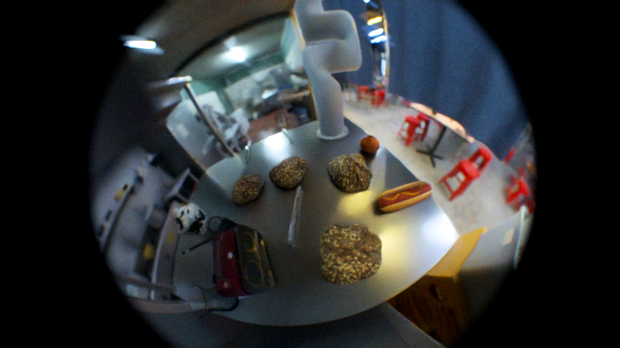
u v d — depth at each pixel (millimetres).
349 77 645
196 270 156
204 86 2110
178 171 1147
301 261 172
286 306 115
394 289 98
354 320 99
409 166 1316
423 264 104
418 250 125
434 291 123
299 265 167
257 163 405
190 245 211
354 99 3689
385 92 2446
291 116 2731
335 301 112
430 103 247
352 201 231
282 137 494
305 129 495
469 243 117
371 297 102
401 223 170
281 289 138
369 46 339
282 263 173
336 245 153
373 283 118
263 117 4517
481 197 526
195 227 203
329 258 142
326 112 325
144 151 581
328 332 82
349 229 177
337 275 123
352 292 117
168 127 263
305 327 107
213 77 2382
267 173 352
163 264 320
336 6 262
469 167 556
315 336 75
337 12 112
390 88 393
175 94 182
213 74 2138
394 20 135
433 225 139
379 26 1506
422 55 160
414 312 165
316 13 120
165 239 481
